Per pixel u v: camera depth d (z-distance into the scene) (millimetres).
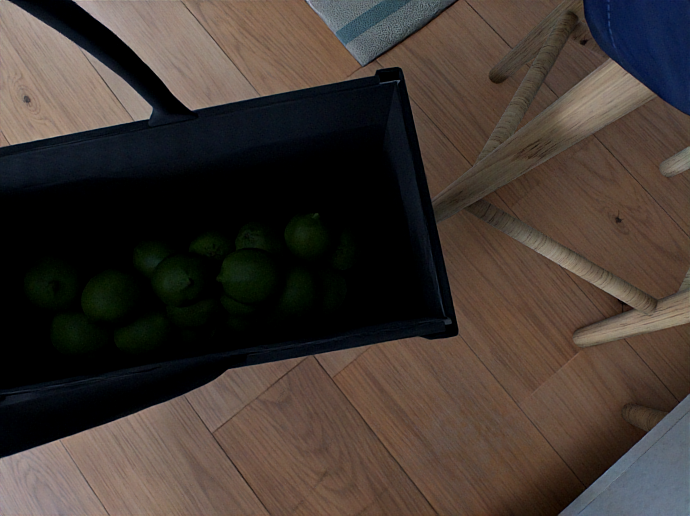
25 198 275
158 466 511
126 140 223
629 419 494
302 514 500
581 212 548
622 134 563
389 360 525
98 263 504
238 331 478
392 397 518
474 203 384
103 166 249
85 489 508
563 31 378
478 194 351
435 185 557
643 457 389
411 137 211
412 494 501
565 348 523
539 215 548
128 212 342
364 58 574
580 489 498
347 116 243
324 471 507
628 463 396
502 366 521
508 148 290
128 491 507
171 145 239
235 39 593
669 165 530
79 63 593
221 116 217
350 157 310
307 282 418
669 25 140
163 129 219
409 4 585
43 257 377
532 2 594
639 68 163
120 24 600
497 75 555
